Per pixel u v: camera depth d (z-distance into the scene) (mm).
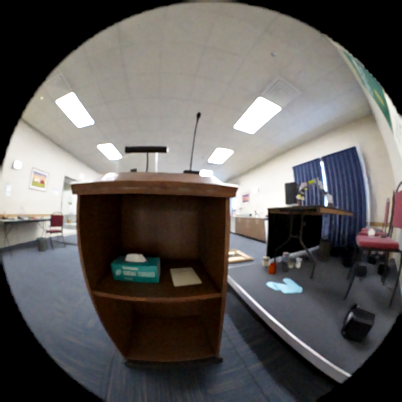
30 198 932
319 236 1977
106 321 312
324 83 707
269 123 2363
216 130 2931
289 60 617
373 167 945
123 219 699
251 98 1688
